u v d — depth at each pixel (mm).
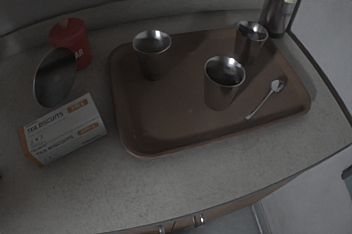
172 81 470
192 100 446
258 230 1085
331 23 452
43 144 329
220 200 345
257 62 508
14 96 453
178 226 793
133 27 575
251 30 477
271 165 376
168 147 392
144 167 376
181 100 445
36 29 503
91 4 522
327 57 505
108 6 526
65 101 446
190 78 476
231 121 421
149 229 607
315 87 477
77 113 360
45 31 519
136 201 344
